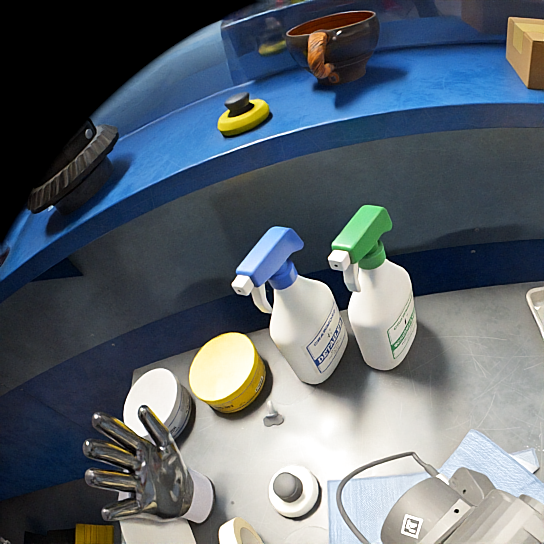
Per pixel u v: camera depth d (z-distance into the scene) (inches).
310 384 23.23
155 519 16.57
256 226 23.45
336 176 21.42
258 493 21.44
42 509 57.13
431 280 33.94
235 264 26.07
